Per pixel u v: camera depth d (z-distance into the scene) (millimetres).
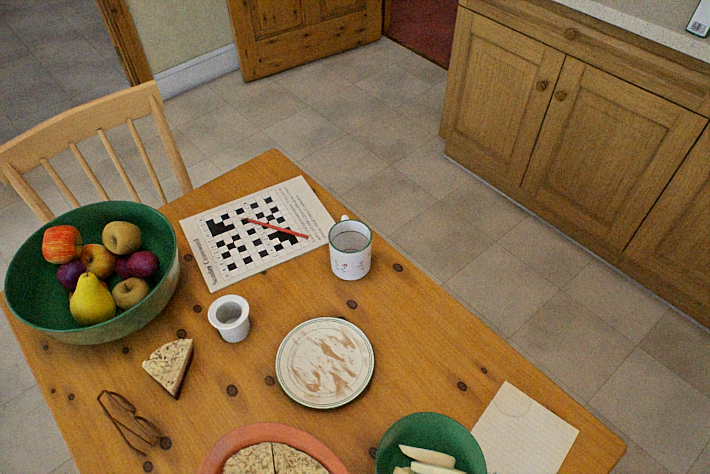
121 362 855
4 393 1603
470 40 1773
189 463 749
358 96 2624
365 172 2249
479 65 1797
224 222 1054
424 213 2084
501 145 1917
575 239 1961
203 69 2667
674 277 1631
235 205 1085
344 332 873
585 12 1371
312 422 786
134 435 748
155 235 958
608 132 1545
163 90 2584
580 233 1925
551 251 1948
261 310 918
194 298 937
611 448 755
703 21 1189
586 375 1619
